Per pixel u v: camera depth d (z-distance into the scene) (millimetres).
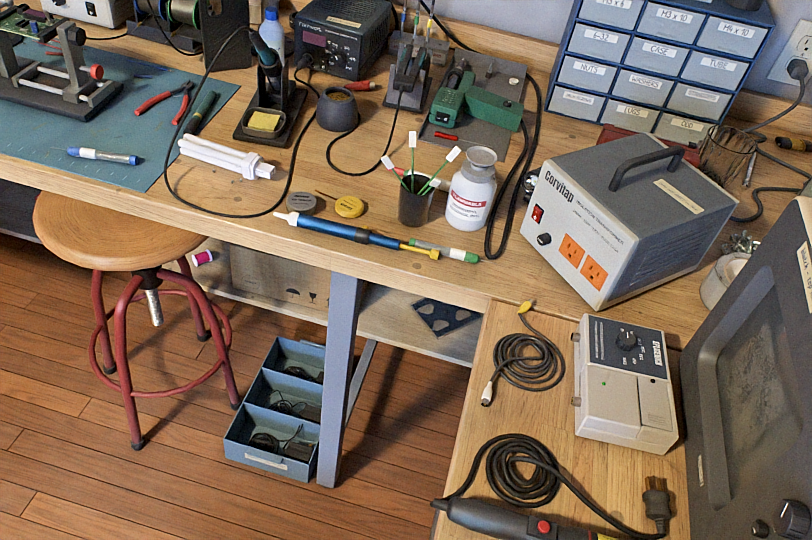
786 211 623
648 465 700
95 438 1465
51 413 1494
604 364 733
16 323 1653
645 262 801
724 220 846
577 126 1171
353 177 984
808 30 1146
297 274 1528
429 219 938
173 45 1077
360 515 1420
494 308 832
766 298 652
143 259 1062
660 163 869
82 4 1167
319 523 1396
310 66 1175
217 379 1614
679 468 702
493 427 708
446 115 1081
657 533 639
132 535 1330
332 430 1264
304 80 1161
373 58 1205
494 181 895
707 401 696
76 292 1747
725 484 625
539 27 1266
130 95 1055
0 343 1606
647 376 730
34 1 1235
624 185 822
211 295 1800
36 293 1727
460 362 1557
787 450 541
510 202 984
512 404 732
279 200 918
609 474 686
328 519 1405
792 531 456
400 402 1636
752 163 1140
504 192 1006
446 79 1225
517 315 829
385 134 1075
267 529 1373
